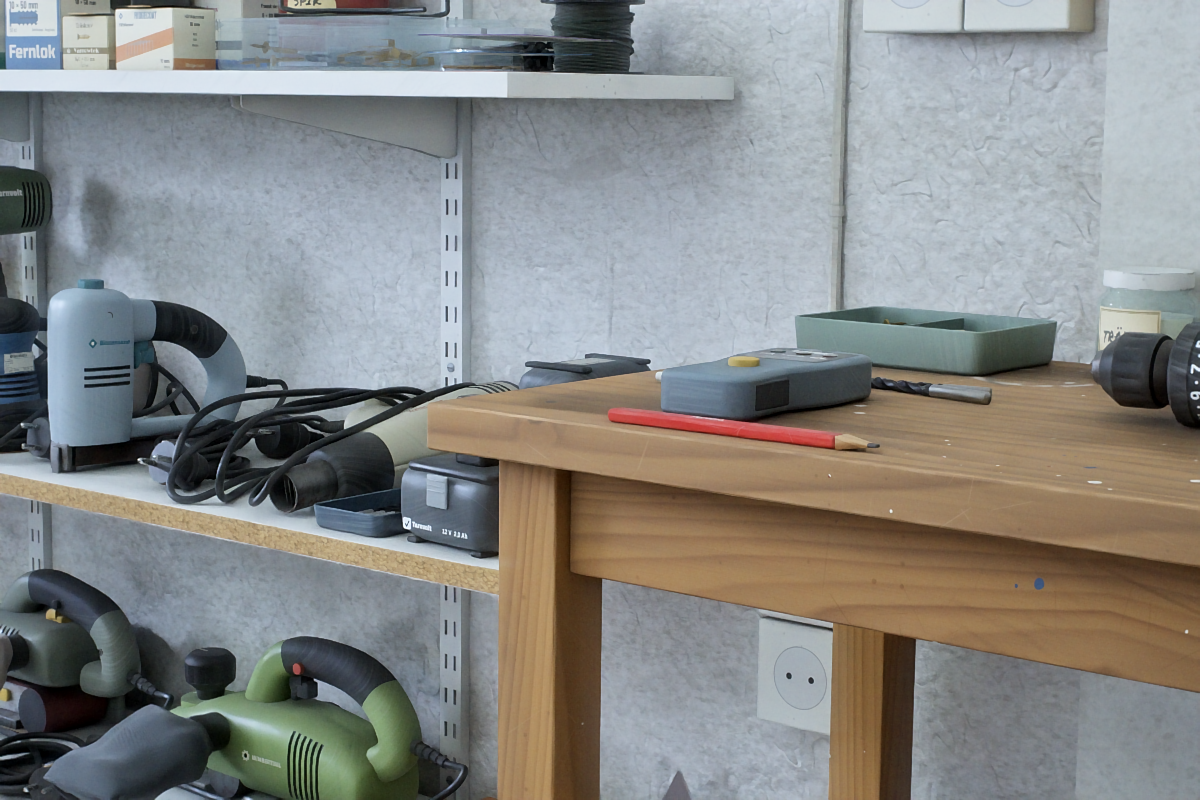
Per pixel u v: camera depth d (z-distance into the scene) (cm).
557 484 127.2
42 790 197.1
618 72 172.7
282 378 213.8
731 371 123.3
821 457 111.5
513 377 194.4
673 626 185.6
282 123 210.2
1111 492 101.9
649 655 187.6
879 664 157.5
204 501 179.4
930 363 145.2
